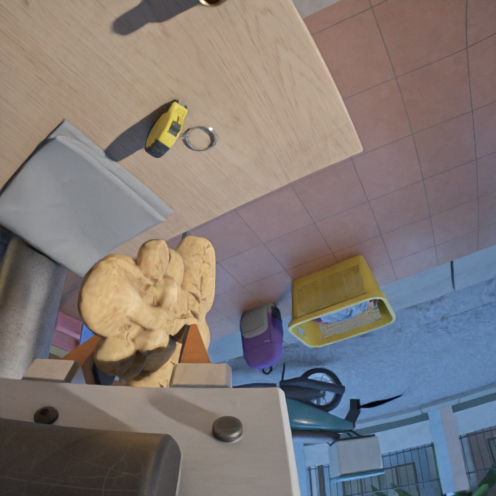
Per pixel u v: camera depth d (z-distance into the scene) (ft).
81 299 0.278
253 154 1.148
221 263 6.942
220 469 0.199
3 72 0.845
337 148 1.119
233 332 9.391
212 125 1.056
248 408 0.246
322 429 11.053
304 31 0.800
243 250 6.626
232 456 0.208
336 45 3.508
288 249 6.613
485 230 6.064
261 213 5.841
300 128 1.061
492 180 5.007
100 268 0.290
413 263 6.989
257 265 7.010
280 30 0.802
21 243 1.508
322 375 12.361
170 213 1.350
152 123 1.043
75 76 0.891
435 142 4.525
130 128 1.054
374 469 9.797
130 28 0.789
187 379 0.306
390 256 6.795
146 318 0.329
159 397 0.260
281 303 8.214
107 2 0.724
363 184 5.286
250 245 6.510
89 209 1.313
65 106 0.969
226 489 0.185
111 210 1.317
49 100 0.945
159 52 0.853
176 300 0.354
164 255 0.371
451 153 4.654
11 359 1.229
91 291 0.279
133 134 1.073
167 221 1.406
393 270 7.193
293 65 0.886
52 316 1.486
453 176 5.023
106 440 0.165
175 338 0.446
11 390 0.264
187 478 0.193
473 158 4.681
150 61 0.874
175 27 0.796
